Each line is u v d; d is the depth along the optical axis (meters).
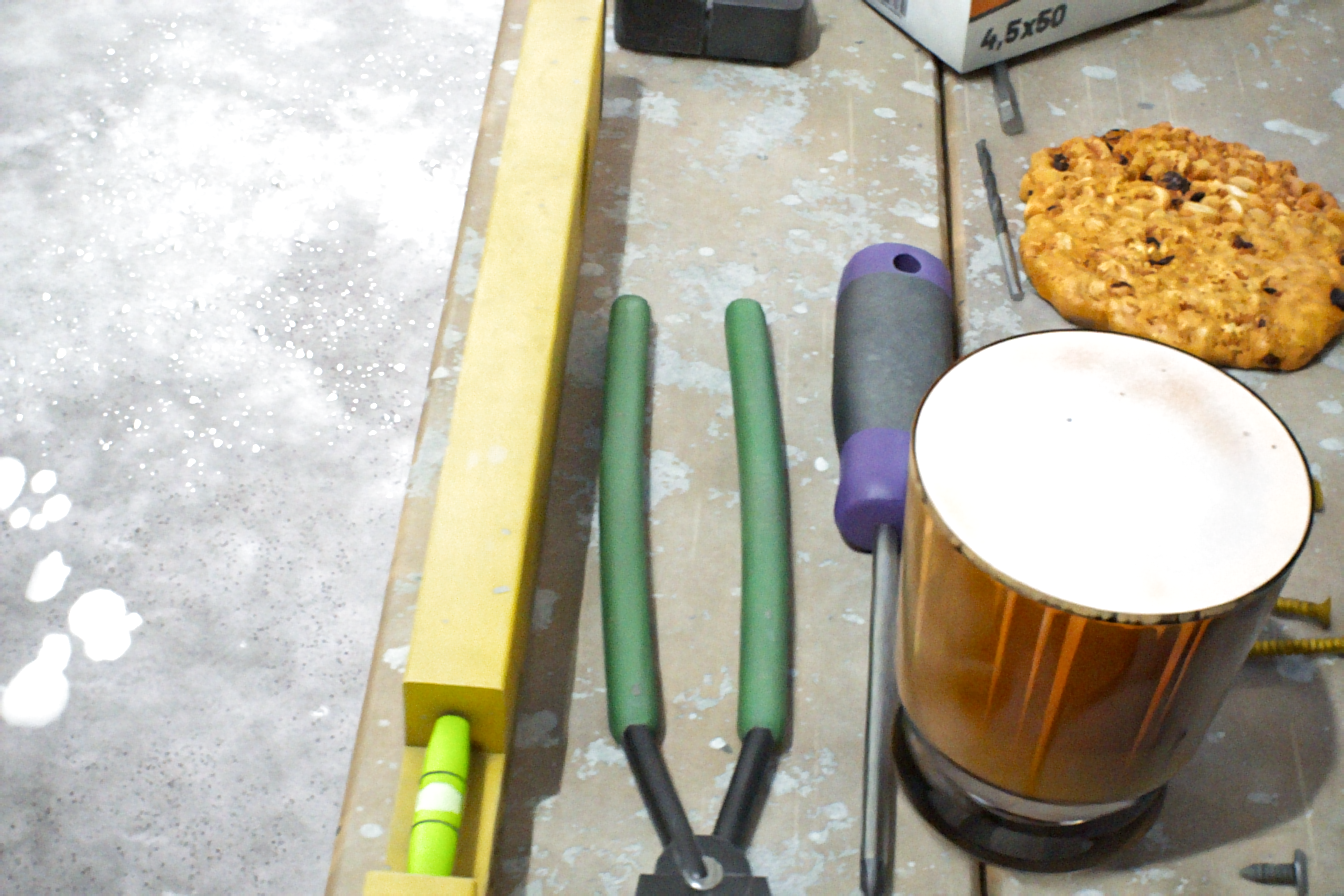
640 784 0.499
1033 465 0.439
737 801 0.494
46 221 1.909
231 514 1.672
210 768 1.503
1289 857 0.503
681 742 0.518
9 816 1.467
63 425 1.732
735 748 0.517
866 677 0.535
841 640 0.543
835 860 0.496
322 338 1.818
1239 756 0.523
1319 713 0.533
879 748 0.503
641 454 0.572
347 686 1.559
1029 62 0.725
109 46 2.098
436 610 0.478
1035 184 0.662
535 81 0.620
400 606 0.544
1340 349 0.630
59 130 2.002
